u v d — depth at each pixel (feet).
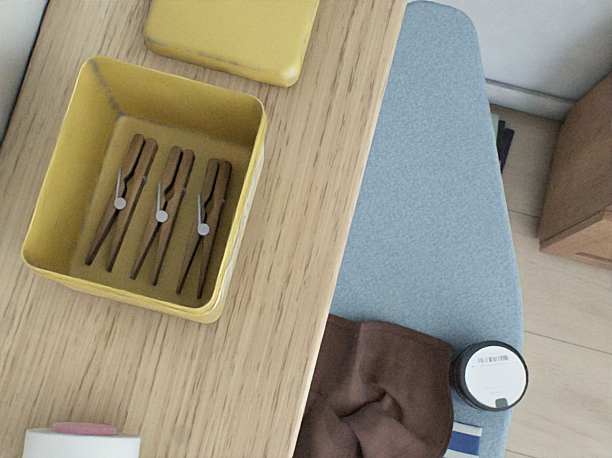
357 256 3.190
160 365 1.473
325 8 1.604
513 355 2.883
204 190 1.485
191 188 1.526
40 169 1.524
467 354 2.877
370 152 3.264
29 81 1.552
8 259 1.493
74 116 1.304
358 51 1.592
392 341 3.135
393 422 3.007
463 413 3.106
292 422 1.467
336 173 1.549
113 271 1.493
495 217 3.242
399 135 3.282
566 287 6.149
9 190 1.515
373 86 1.582
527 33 5.274
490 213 3.244
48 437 1.289
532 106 6.229
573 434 5.967
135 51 1.572
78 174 1.407
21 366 1.462
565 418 5.984
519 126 6.349
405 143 3.277
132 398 1.461
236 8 1.540
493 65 5.825
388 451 2.983
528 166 6.297
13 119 1.539
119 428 1.452
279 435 1.462
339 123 1.566
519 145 6.322
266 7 1.543
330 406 3.030
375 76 1.585
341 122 1.566
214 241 1.497
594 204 5.020
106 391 1.461
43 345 1.470
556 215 5.715
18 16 1.474
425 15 3.374
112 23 1.579
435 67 3.338
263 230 1.524
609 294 6.155
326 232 1.529
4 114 1.524
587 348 6.078
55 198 1.316
